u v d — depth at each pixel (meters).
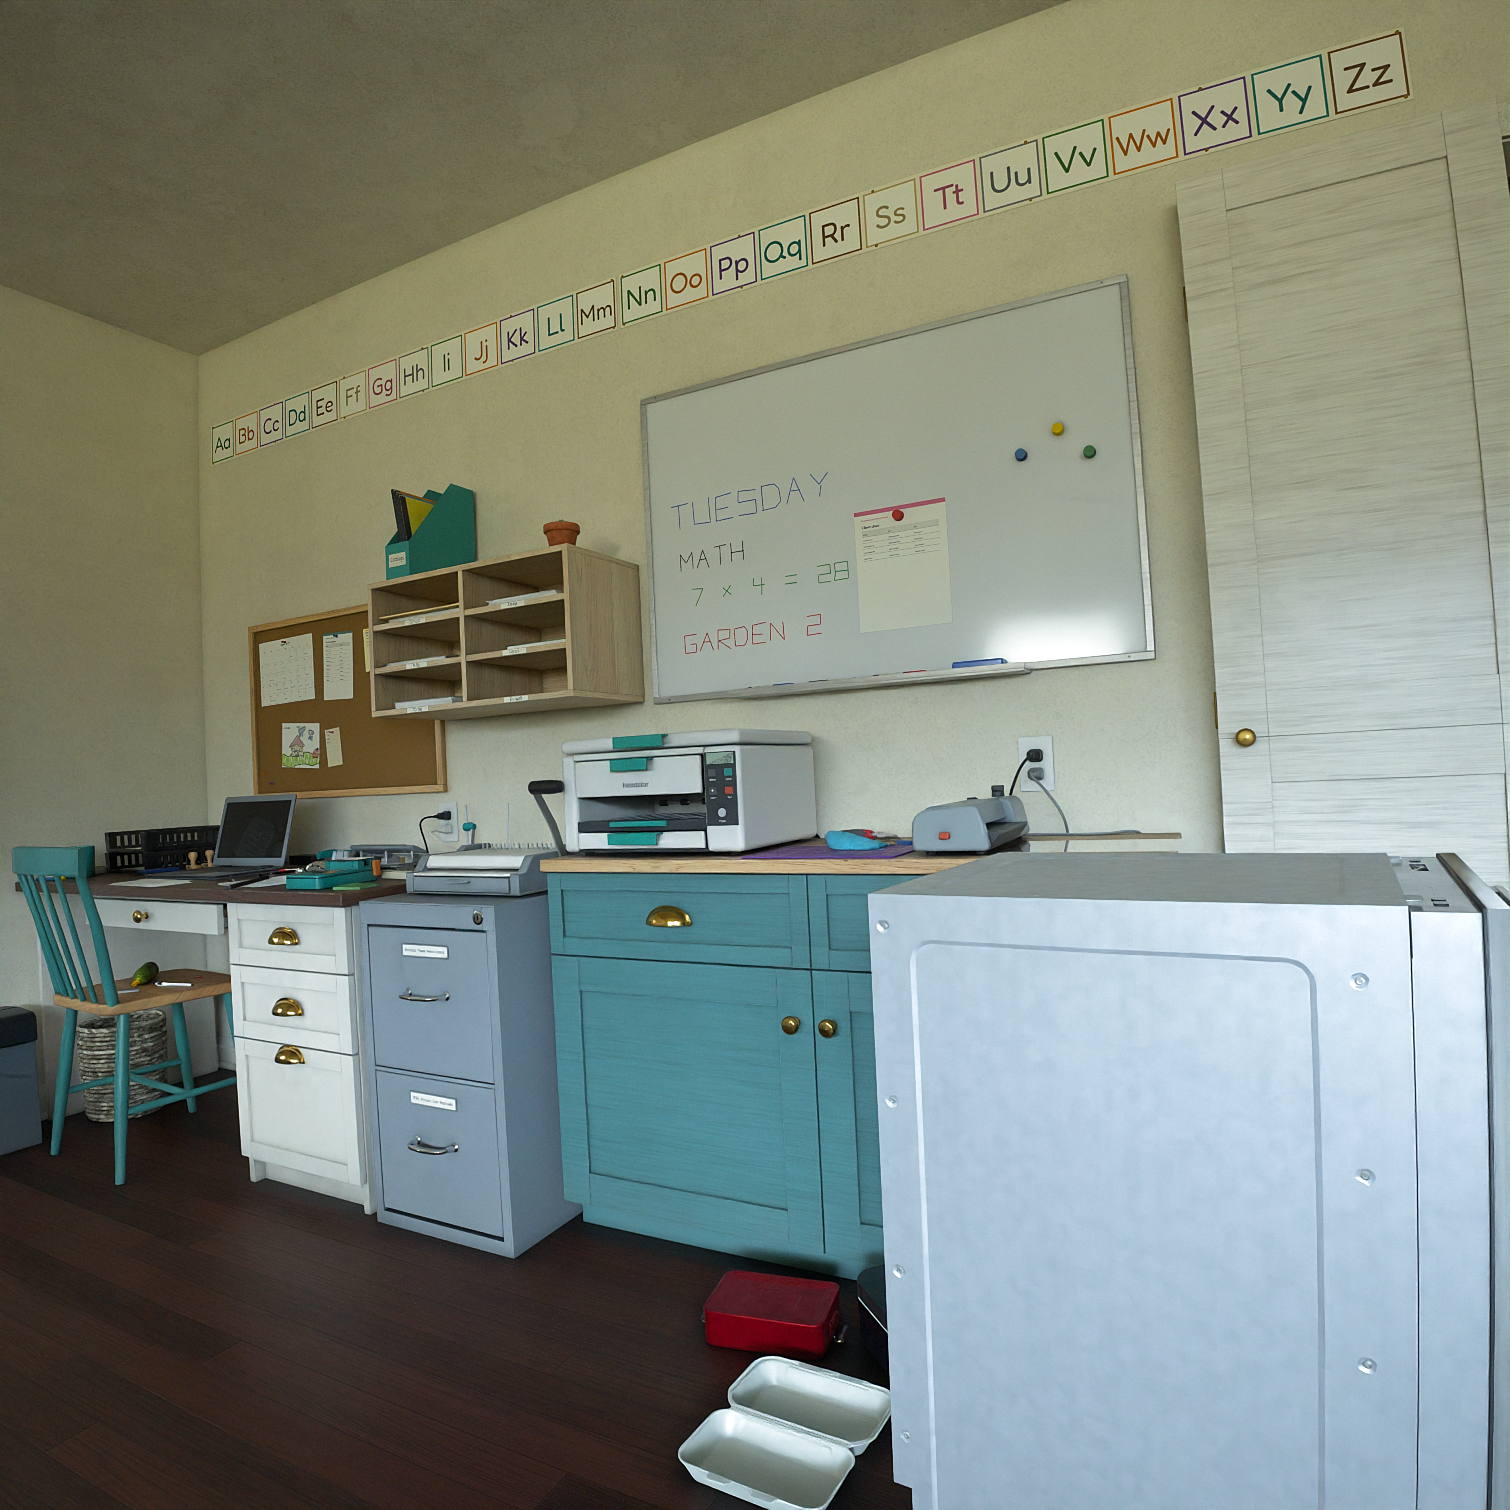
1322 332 1.648
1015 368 1.986
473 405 2.711
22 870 2.315
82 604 2.956
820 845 1.982
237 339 3.234
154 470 3.186
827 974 1.677
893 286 2.121
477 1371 1.485
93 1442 1.311
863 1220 1.656
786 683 2.192
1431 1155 0.741
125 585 3.083
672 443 2.384
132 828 3.067
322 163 2.340
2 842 2.714
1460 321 1.547
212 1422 1.361
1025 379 1.976
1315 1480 0.784
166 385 3.233
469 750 2.721
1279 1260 0.803
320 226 2.613
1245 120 1.778
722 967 1.777
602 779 1.966
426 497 2.646
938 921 0.975
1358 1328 0.766
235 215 2.526
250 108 2.117
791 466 2.230
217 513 3.281
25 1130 2.514
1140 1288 0.868
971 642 2.035
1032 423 1.971
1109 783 1.916
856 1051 1.661
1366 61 1.678
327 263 2.807
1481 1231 0.720
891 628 2.118
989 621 2.017
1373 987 0.763
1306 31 1.724
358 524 2.937
